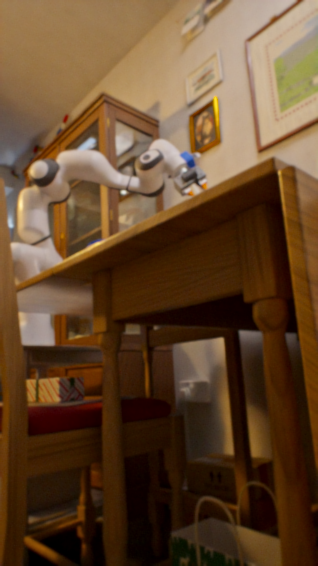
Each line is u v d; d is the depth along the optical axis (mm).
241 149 1653
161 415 918
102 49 2332
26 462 696
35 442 716
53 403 828
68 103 2770
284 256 502
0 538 660
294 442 451
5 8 2036
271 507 1199
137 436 857
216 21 1838
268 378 475
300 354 1371
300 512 435
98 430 800
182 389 1693
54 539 1363
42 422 735
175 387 1804
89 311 1211
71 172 1534
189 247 603
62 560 884
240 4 1737
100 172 1525
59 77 2528
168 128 2021
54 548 1289
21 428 701
